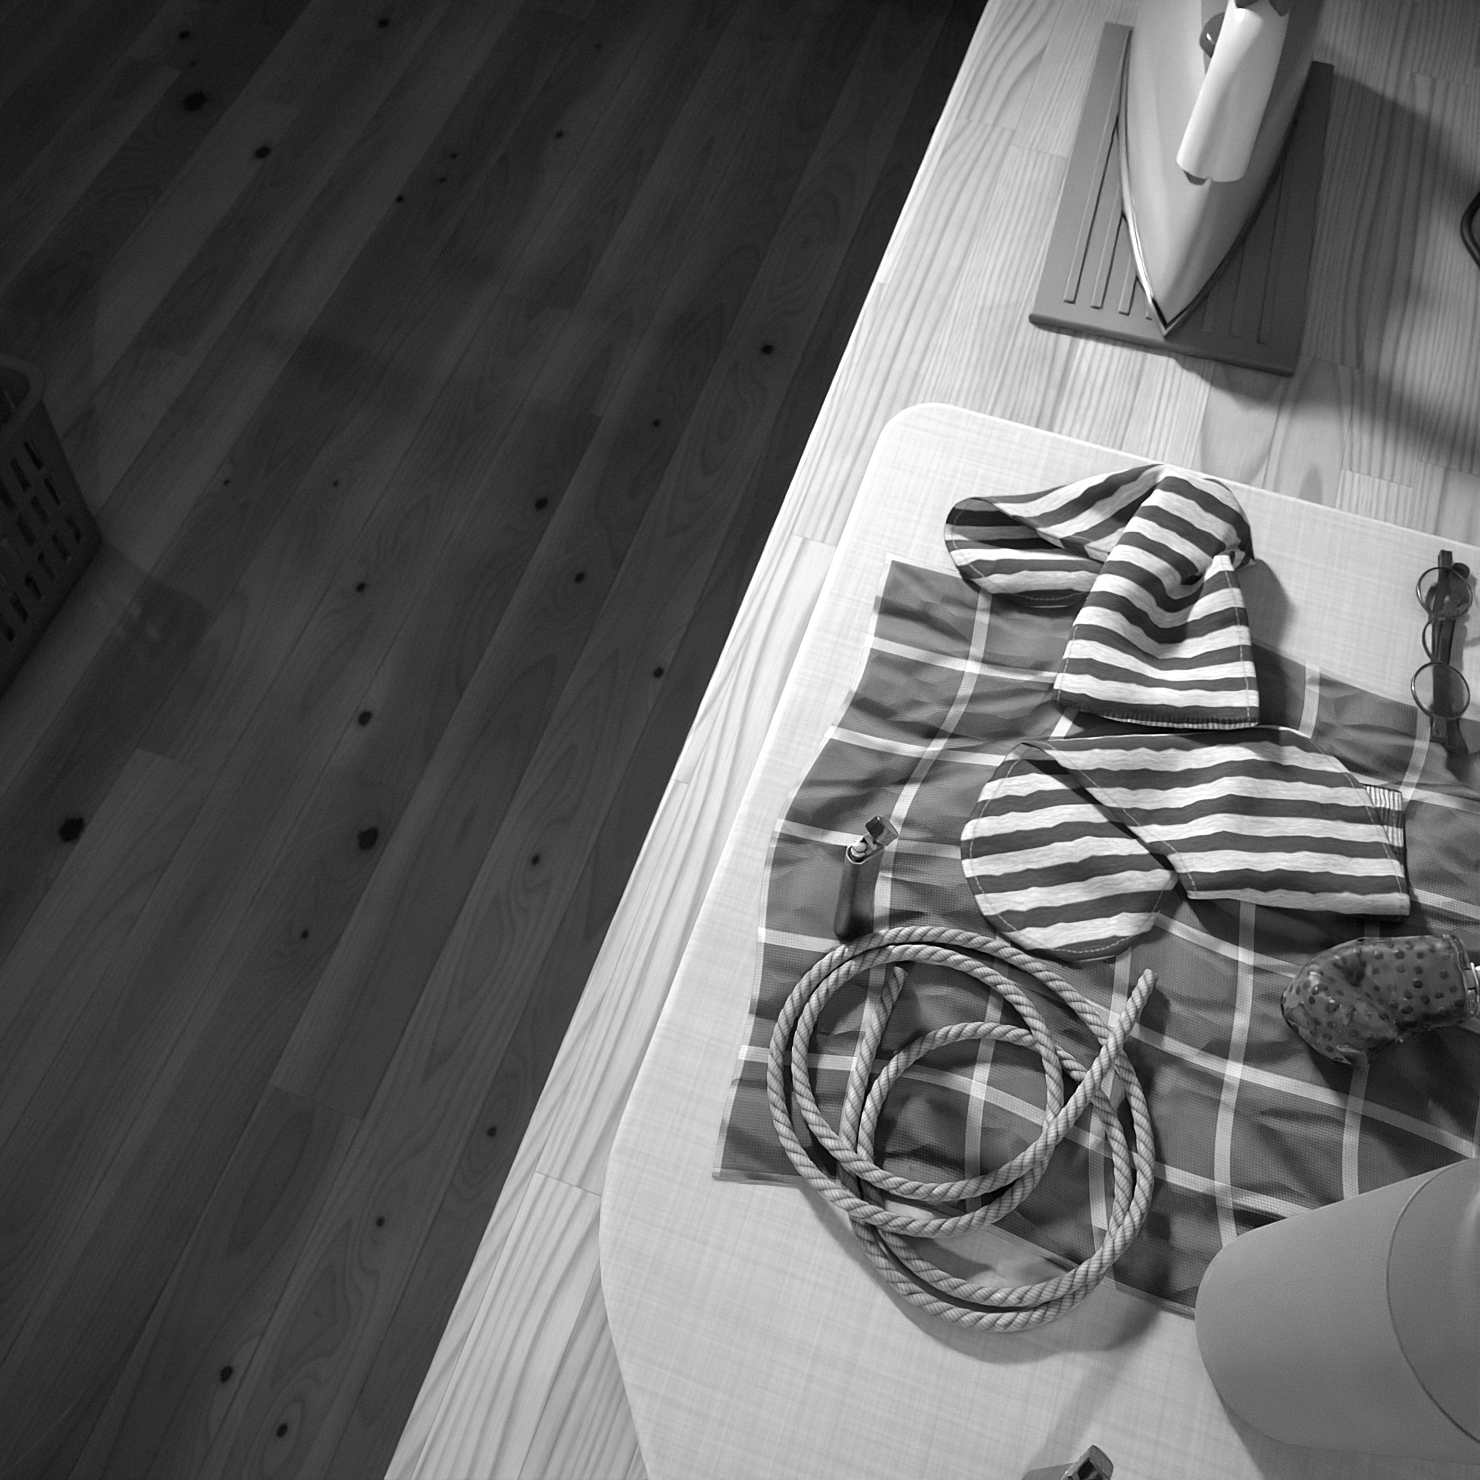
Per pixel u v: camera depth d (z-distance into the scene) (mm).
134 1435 1305
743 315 1974
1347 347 807
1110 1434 511
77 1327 1349
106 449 1859
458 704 1675
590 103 2185
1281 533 703
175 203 2079
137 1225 1393
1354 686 660
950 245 845
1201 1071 574
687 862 654
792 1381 520
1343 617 680
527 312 1976
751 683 700
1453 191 868
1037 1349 525
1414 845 622
